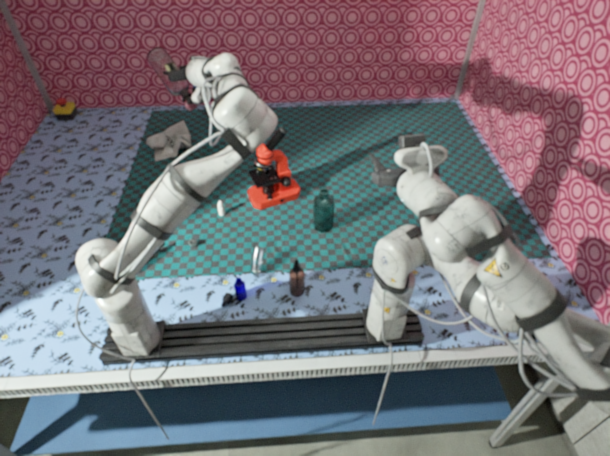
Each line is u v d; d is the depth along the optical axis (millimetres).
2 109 1613
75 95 1913
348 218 1459
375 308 1020
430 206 679
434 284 1264
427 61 1923
